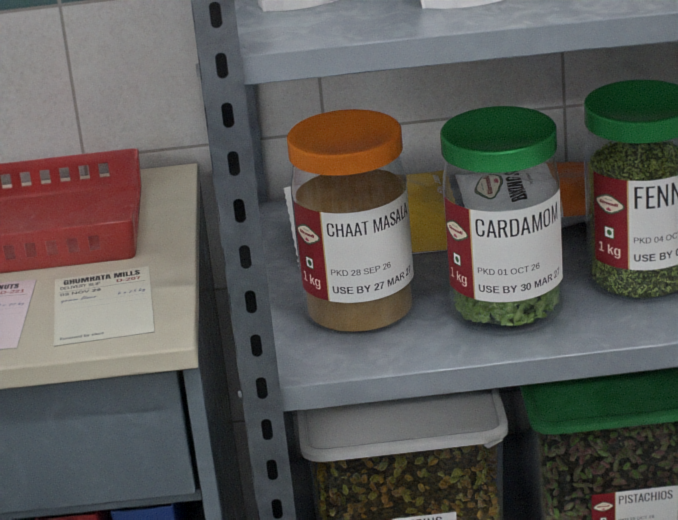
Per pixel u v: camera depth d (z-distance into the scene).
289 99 2.160
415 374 1.817
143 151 2.178
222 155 1.687
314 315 1.916
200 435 1.851
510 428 2.398
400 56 1.659
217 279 2.265
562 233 2.062
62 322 1.847
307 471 2.351
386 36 1.661
